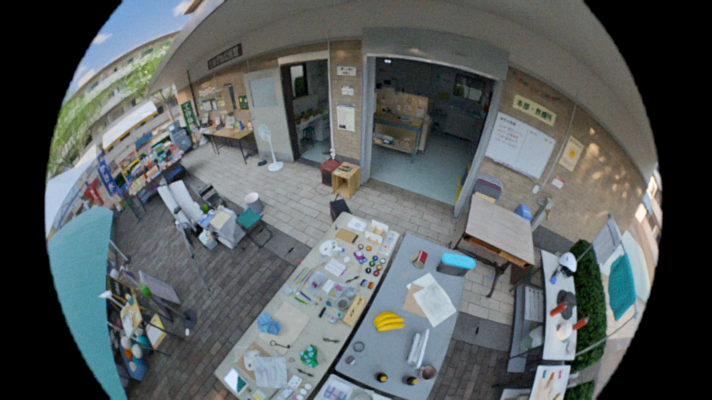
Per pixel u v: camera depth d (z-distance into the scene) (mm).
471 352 1339
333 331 1062
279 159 3962
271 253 2289
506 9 626
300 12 1765
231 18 1237
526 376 886
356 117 2649
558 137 1267
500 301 1704
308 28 1941
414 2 1221
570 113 984
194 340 1300
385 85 5304
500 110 1596
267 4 1175
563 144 1248
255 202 2677
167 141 3928
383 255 1495
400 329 1031
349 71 2212
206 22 1006
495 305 1679
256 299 1824
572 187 1401
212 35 1588
